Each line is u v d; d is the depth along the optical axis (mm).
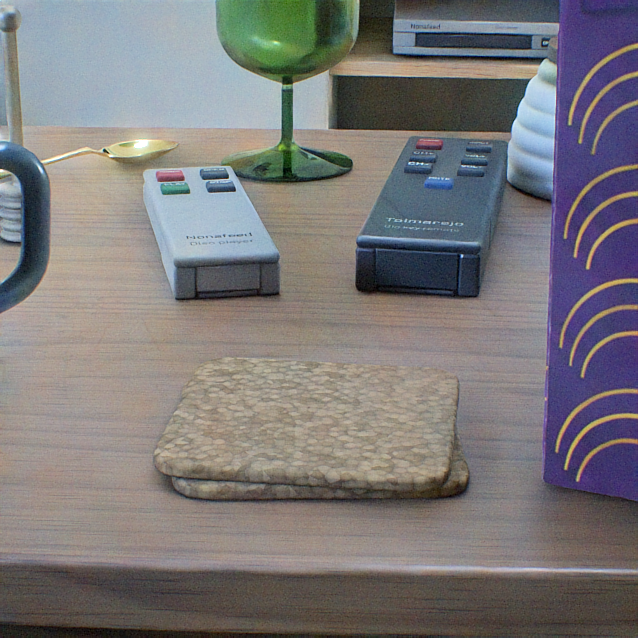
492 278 702
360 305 668
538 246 747
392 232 682
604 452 490
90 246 743
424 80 2310
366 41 2087
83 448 531
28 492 499
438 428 524
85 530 476
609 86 453
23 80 1948
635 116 452
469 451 531
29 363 603
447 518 485
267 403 543
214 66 1931
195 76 1936
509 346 623
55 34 1927
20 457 524
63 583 461
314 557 461
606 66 452
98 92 1949
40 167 566
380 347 622
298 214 795
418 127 2334
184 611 463
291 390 554
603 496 499
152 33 1920
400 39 1960
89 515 485
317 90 1934
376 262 679
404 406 541
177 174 780
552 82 820
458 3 2079
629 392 480
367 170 878
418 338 631
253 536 473
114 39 1925
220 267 670
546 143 815
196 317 653
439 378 565
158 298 674
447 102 2319
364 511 489
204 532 475
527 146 828
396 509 490
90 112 1958
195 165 886
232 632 501
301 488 494
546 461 500
